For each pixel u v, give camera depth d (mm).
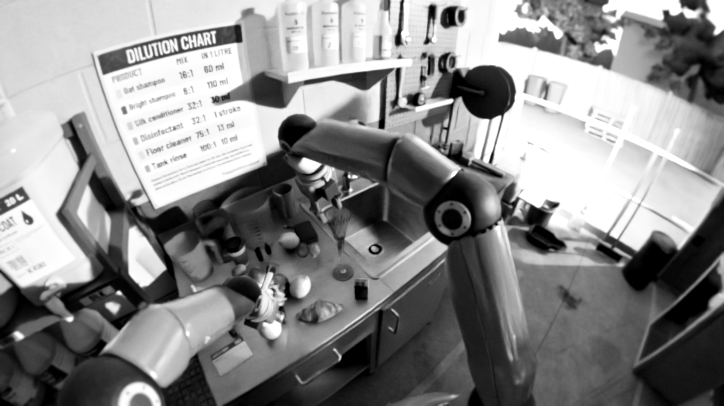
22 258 254
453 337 1458
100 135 515
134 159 609
